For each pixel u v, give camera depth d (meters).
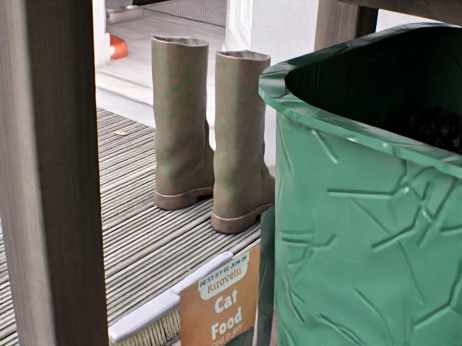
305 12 1.359
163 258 1.201
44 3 0.285
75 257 0.354
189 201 1.379
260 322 0.388
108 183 1.465
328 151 0.280
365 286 0.294
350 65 0.380
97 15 2.194
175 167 1.323
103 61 2.286
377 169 0.266
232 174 1.230
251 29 1.464
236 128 1.184
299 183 0.301
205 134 1.363
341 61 0.370
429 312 0.274
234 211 1.271
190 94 1.265
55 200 0.328
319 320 0.323
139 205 1.380
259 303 0.381
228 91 1.153
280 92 0.297
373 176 0.269
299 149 0.293
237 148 1.207
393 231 0.272
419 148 0.245
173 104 1.255
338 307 0.311
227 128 1.187
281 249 0.333
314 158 0.287
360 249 0.288
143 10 3.020
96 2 2.171
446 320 0.271
